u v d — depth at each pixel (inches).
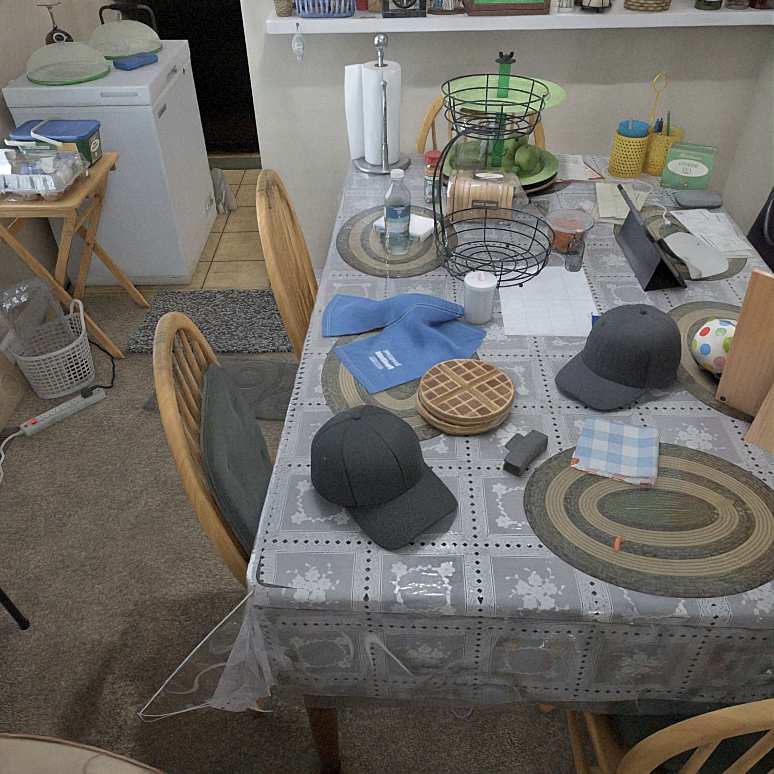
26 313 110.18
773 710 27.62
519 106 74.53
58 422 95.17
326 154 106.32
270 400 97.82
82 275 112.84
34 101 102.65
